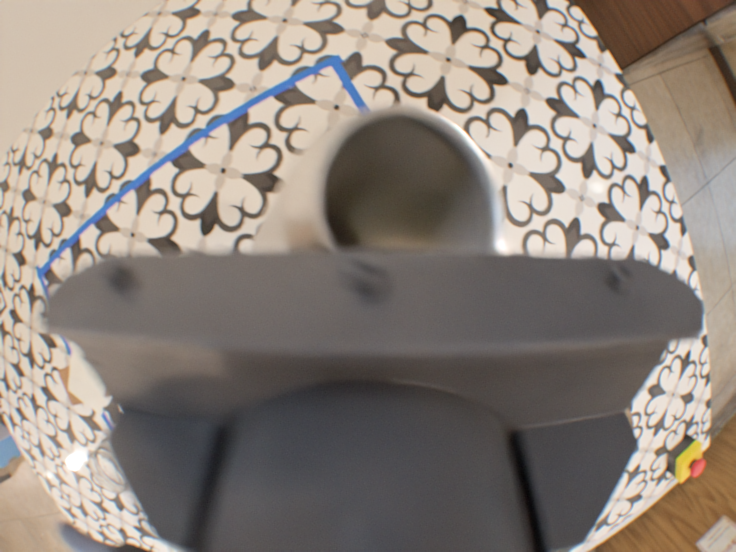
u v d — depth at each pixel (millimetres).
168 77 408
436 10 404
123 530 485
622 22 785
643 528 1067
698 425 475
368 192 172
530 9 402
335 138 80
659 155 424
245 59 409
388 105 85
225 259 50
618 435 55
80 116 409
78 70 399
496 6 402
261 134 420
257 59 409
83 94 405
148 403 59
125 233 430
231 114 417
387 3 402
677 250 439
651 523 1057
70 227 427
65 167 417
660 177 428
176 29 400
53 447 467
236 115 417
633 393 57
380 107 85
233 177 425
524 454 56
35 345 445
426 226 148
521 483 55
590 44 407
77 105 407
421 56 412
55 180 419
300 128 420
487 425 52
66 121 409
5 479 1229
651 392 463
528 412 57
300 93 416
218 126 418
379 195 168
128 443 54
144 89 409
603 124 420
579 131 422
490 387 53
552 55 410
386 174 149
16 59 262
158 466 51
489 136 423
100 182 421
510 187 430
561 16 402
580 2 896
